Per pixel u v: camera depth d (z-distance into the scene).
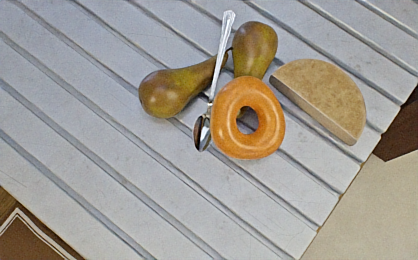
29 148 0.472
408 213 1.342
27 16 0.521
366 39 0.514
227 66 0.503
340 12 0.523
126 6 0.525
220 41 0.470
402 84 0.495
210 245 0.441
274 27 0.517
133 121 0.481
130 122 0.481
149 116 0.483
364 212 1.342
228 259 0.437
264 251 0.440
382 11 0.524
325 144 0.474
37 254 1.298
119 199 0.455
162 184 0.460
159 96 0.429
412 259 1.301
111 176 0.463
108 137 0.476
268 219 0.449
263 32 0.446
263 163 0.467
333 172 0.464
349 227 1.329
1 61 0.503
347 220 1.335
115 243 0.442
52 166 0.466
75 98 0.489
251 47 0.446
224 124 0.417
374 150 1.365
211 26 0.517
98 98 0.489
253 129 0.482
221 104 0.418
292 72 0.468
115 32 0.528
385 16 0.527
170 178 0.462
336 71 0.470
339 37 0.513
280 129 0.436
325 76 0.467
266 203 0.454
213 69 0.471
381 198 1.355
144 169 0.465
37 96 0.490
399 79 0.497
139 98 0.453
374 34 0.514
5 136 0.488
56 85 0.494
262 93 0.426
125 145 0.473
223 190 0.458
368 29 0.516
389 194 1.359
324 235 1.321
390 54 0.508
